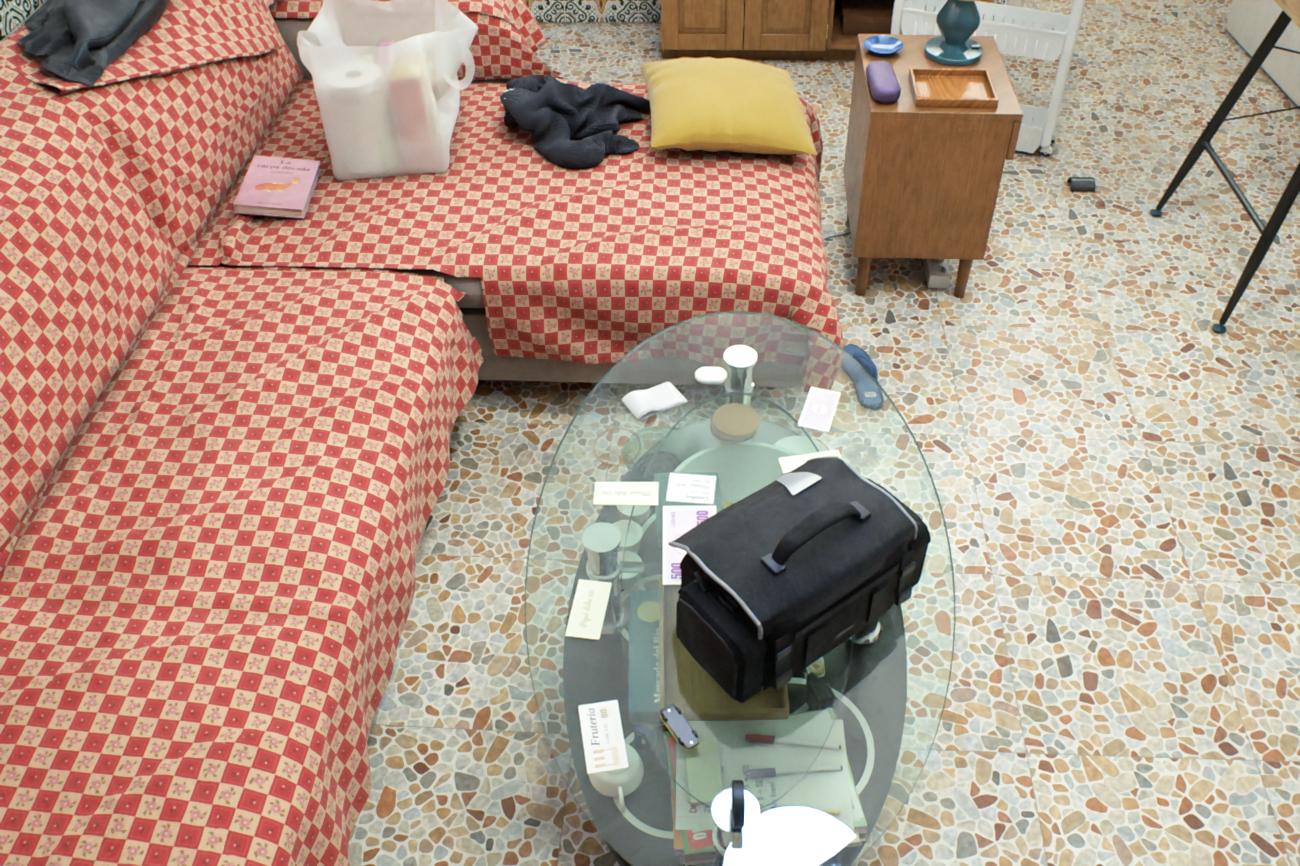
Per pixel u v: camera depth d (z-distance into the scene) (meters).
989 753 1.973
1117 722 2.009
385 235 2.455
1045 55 3.221
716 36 3.857
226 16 2.642
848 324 2.862
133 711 1.582
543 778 1.962
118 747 1.537
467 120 2.815
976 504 2.404
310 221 2.503
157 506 1.874
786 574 1.501
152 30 2.413
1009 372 2.712
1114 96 3.718
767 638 1.499
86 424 2.022
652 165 2.628
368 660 1.816
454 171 2.632
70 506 1.872
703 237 2.410
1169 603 2.198
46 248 1.953
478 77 3.016
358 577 1.817
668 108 2.611
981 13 3.341
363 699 1.785
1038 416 2.598
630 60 3.988
